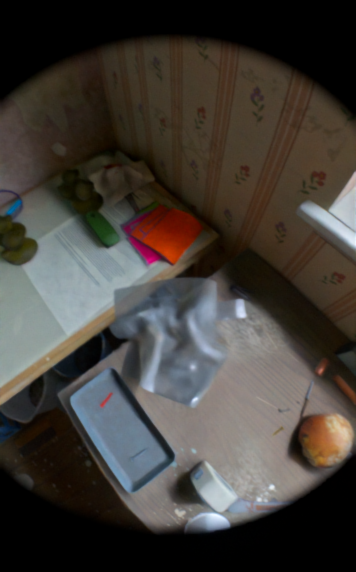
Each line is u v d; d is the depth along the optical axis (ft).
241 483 1.072
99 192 2.100
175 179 2.066
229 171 1.475
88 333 1.539
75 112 2.023
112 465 1.103
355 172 0.852
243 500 1.004
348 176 0.886
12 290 1.670
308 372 1.330
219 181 1.615
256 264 1.706
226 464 1.124
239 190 1.511
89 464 3.159
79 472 3.103
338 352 1.330
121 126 2.230
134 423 1.232
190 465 1.130
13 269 1.761
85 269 1.733
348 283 1.215
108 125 2.353
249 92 1.002
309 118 0.864
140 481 1.085
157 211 1.928
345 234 1.005
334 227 1.026
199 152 1.588
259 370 1.354
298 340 1.427
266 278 1.648
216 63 1.012
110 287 1.653
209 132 1.391
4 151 1.845
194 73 1.162
